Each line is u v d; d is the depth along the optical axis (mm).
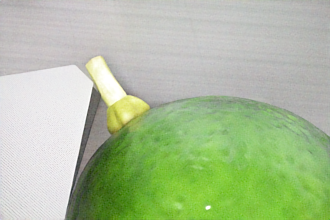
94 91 92
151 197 76
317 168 78
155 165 79
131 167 80
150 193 77
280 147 79
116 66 98
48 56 97
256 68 98
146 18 93
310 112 104
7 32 95
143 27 94
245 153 77
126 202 78
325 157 81
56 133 71
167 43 96
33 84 76
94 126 106
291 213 74
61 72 85
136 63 98
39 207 58
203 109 85
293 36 95
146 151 81
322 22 93
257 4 92
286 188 75
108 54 97
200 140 79
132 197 78
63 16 93
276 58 97
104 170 83
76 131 76
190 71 99
